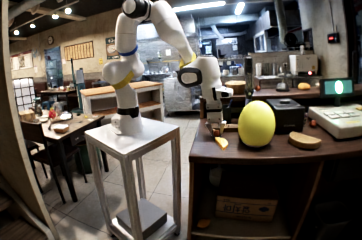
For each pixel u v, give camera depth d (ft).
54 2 11.434
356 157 1.160
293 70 8.440
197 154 2.019
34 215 3.093
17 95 12.550
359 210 1.560
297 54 8.773
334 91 2.011
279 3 9.722
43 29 18.652
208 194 3.054
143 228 2.999
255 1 10.748
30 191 2.937
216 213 2.425
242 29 23.781
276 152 1.687
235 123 2.788
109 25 15.613
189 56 2.700
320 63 7.581
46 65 19.963
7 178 3.418
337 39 5.600
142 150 2.562
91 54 16.732
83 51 17.133
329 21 6.166
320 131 1.816
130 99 2.994
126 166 2.353
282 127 2.058
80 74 14.032
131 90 2.992
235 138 2.259
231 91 2.168
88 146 3.267
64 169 4.664
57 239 3.059
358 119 1.410
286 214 1.976
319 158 1.367
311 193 1.450
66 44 18.019
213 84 2.225
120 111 3.026
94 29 16.322
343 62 5.415
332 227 1.678
